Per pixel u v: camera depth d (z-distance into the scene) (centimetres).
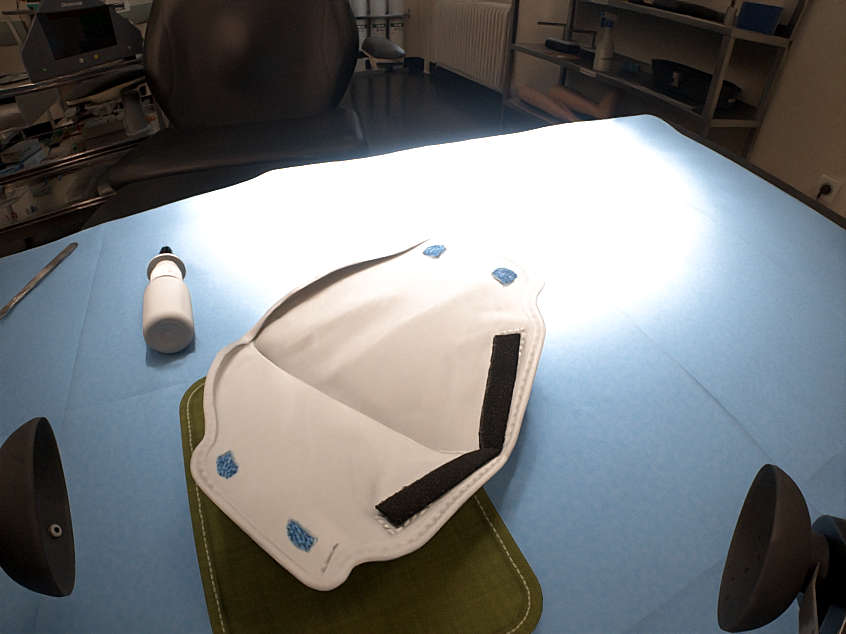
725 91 143.6
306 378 22.9
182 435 20.5
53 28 123.2
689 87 153.6
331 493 14.1
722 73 123.5
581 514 18.4
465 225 35.7
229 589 15.4
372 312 22.4
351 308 22.7
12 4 251.1
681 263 32.0
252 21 127.1
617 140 48.9
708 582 15.6
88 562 15.6
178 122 136.0
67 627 13.5
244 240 34.1
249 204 38.1
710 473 19.4
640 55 195.1
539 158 45.6
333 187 40.2
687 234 34.7
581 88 240.9
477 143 48.0
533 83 278.0
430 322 21.3
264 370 21.6
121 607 14.6
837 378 23.1
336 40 133.7
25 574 6.4
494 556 16.9
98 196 164.4
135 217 37.3
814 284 29.6
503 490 19.4
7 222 151.9
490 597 15.6
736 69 152.3
